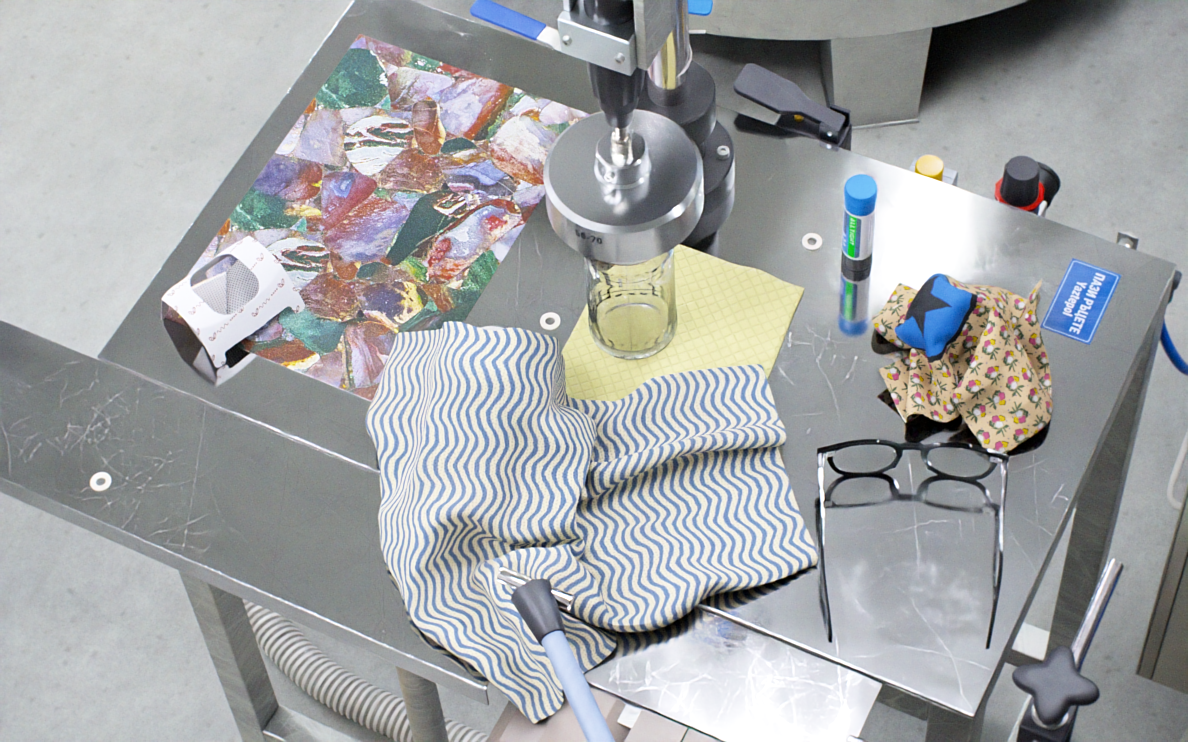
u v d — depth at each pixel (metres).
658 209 1.806
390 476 1.909
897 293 2.001
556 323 2.003
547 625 1.737
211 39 3.352
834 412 1.942
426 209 2.079
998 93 3.219
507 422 1.836
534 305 2.017
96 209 3.196
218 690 2.791
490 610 1.853
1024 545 1.864
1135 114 3.187
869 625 1.834
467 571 1.874
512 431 1.840
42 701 2.796
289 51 3.331
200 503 1.927
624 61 1.684
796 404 1.948
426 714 2.071
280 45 3.339
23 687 2.807
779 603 1.849
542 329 2.003
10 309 3.113
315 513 1.916
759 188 2.072
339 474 1.935
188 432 1.966
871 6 2.994
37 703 2.795
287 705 2.776
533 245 2.052
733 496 1.901
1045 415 1.908
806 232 2.043
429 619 1.844
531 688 1.817
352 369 1.991
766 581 1.848
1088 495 2.258
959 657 1.815
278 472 1.940
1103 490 2.241
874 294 2.004
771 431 1.903
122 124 3.275
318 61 2.181
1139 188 3.118
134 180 3.220
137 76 3.322
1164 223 3.085
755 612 1.846
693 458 1.920
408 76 2.164
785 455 1.922
